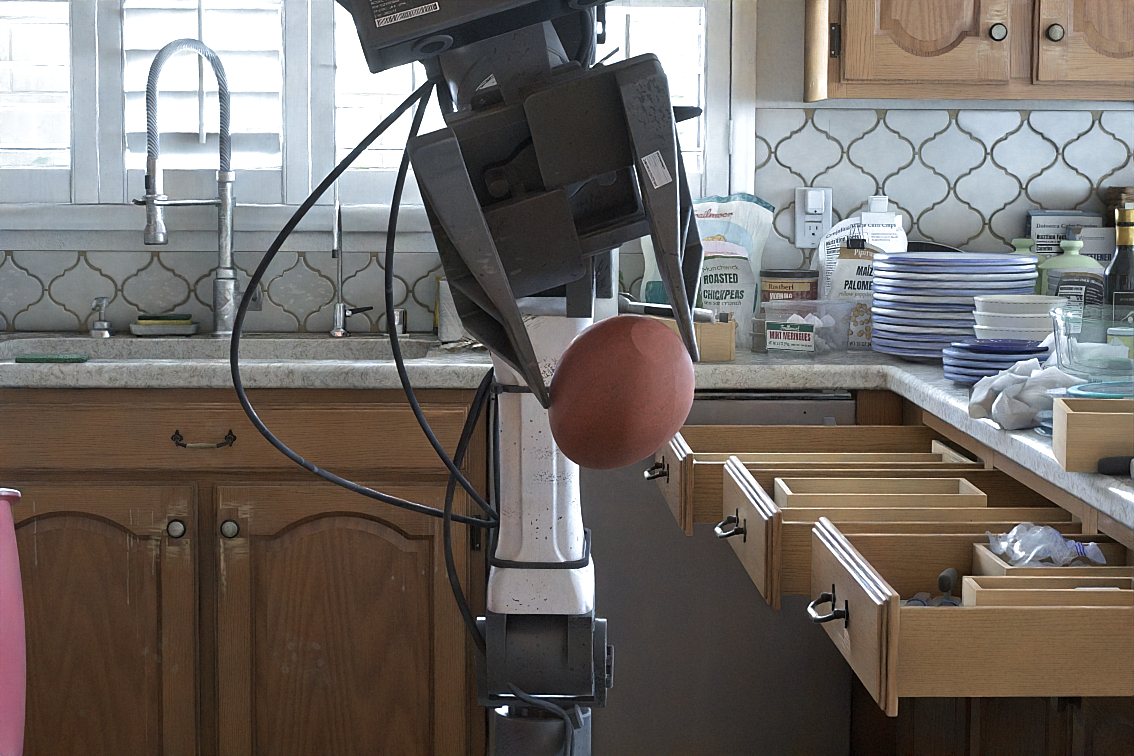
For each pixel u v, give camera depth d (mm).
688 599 3688
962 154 4260
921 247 4269
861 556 2259
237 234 4236
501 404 1348
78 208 4179
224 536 3631
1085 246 4161
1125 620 2086
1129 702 2310
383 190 4201
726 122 4207
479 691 1427
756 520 2640
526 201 977
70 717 3676
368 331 4255
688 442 3503
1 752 1092
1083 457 2399
